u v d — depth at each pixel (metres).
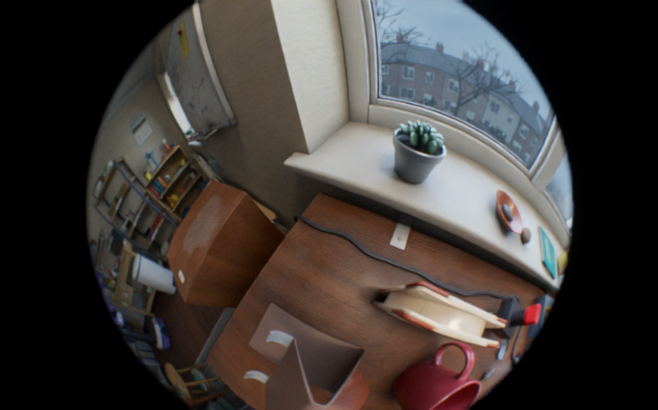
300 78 0.147
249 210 0.252
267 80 0.147
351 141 0.262
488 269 0.121
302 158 0.247
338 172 0.211
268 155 0.333
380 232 0.209
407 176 0.174
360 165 0.215
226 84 0.174
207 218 0.213
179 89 0.223
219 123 0.305
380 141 0.253
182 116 0.797
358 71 0.204
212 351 0.095
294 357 0.067
